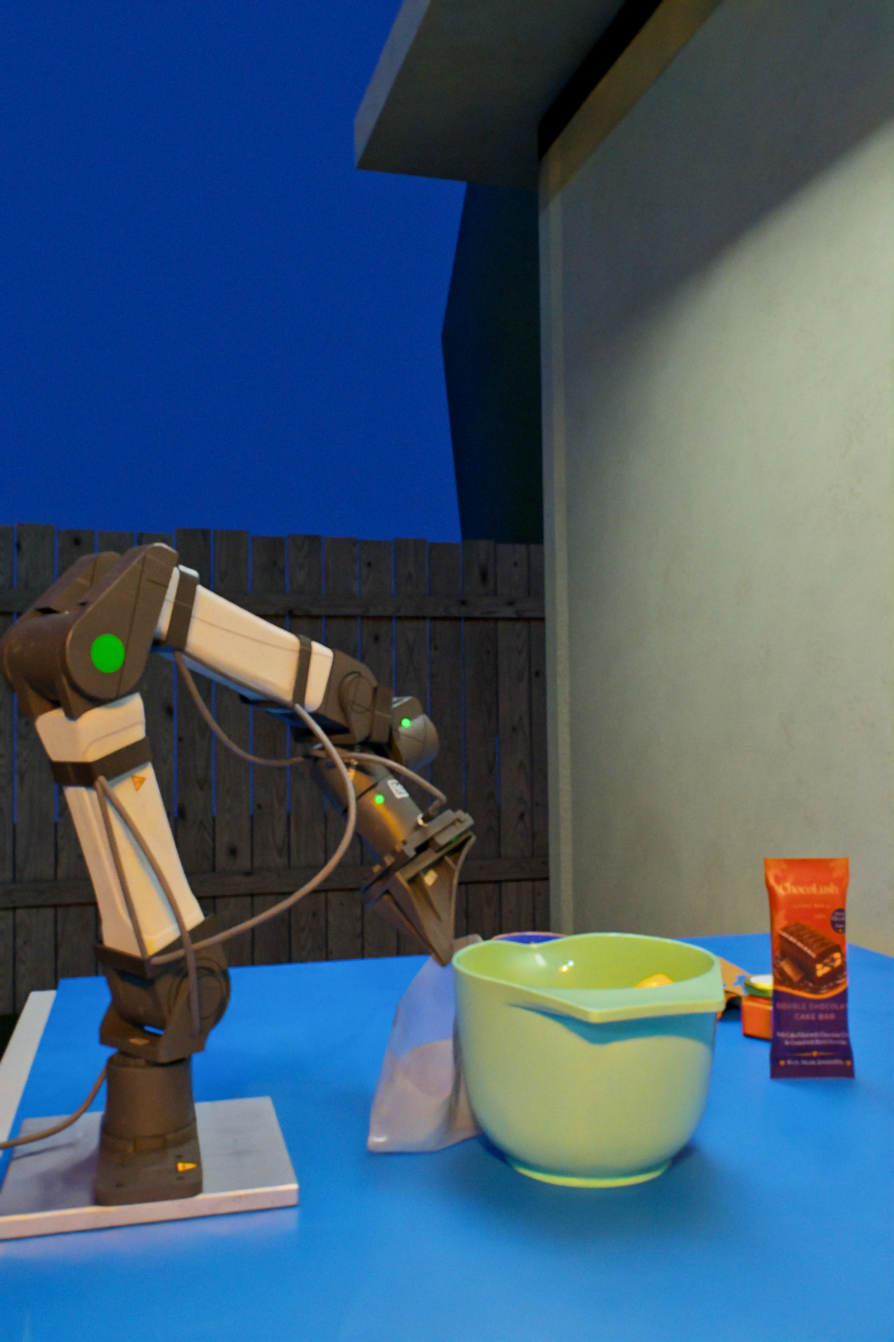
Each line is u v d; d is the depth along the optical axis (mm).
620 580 2539
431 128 3054
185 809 4621
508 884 4975
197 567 4671
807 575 1859
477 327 9443
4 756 4443
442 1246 740
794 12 1890
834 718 1790
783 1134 927
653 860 2388
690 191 2230
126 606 823
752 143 2014
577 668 2774
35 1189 802
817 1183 831
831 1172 850
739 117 2056
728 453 2095
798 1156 881
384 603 4829
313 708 976
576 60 2744
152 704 4601
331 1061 1139
